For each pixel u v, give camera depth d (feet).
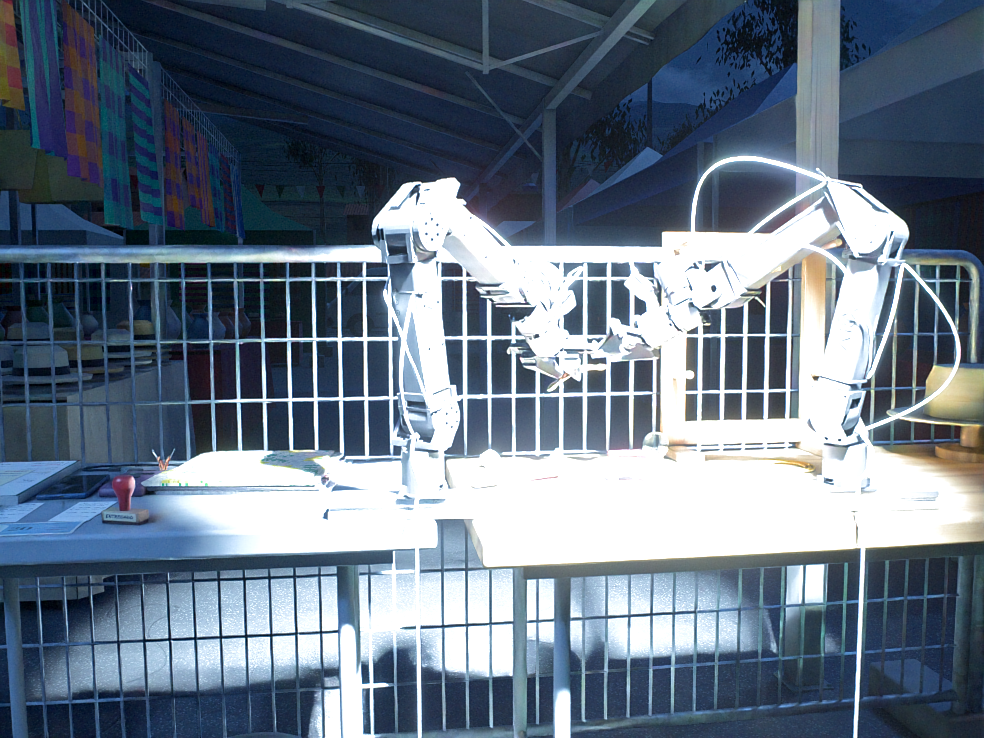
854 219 3.916
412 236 3.792
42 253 5.335
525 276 4.487
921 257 6.154
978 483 4.693
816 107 7.315
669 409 5.640
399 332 3.926
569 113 20.004
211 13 20.526
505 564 3.655
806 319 5.724
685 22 12.698
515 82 18.914
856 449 4.056
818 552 3.875
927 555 4.074
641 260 5.885
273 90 27.026
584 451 5.967
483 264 4.279
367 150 32.835
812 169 7.352
